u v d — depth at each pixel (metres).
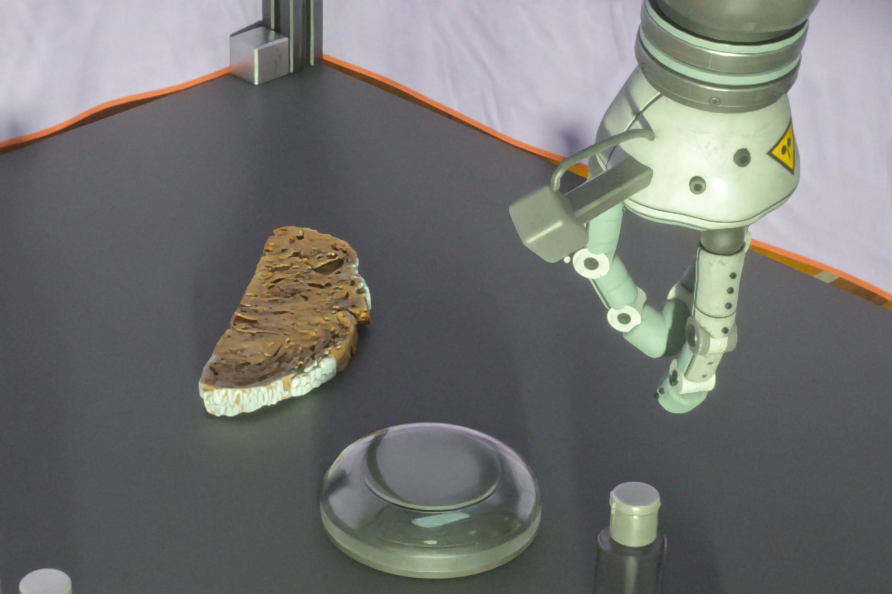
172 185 1.378
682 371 0.876
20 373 1.183
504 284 1.282
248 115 1.469
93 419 1.146
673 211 0.831
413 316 1.247
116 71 1.467
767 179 0.830
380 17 1.503
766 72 0.804
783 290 1.285
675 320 0.906
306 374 1.167
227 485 1.098
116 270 1.283
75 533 1.060
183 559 1.044
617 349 1.222
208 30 1.500
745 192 0.825
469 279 1.286
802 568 1.053
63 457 1.115
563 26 1.382
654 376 1.199
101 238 1.316
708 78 0.802
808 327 1.249
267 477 1.105
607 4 1.354
